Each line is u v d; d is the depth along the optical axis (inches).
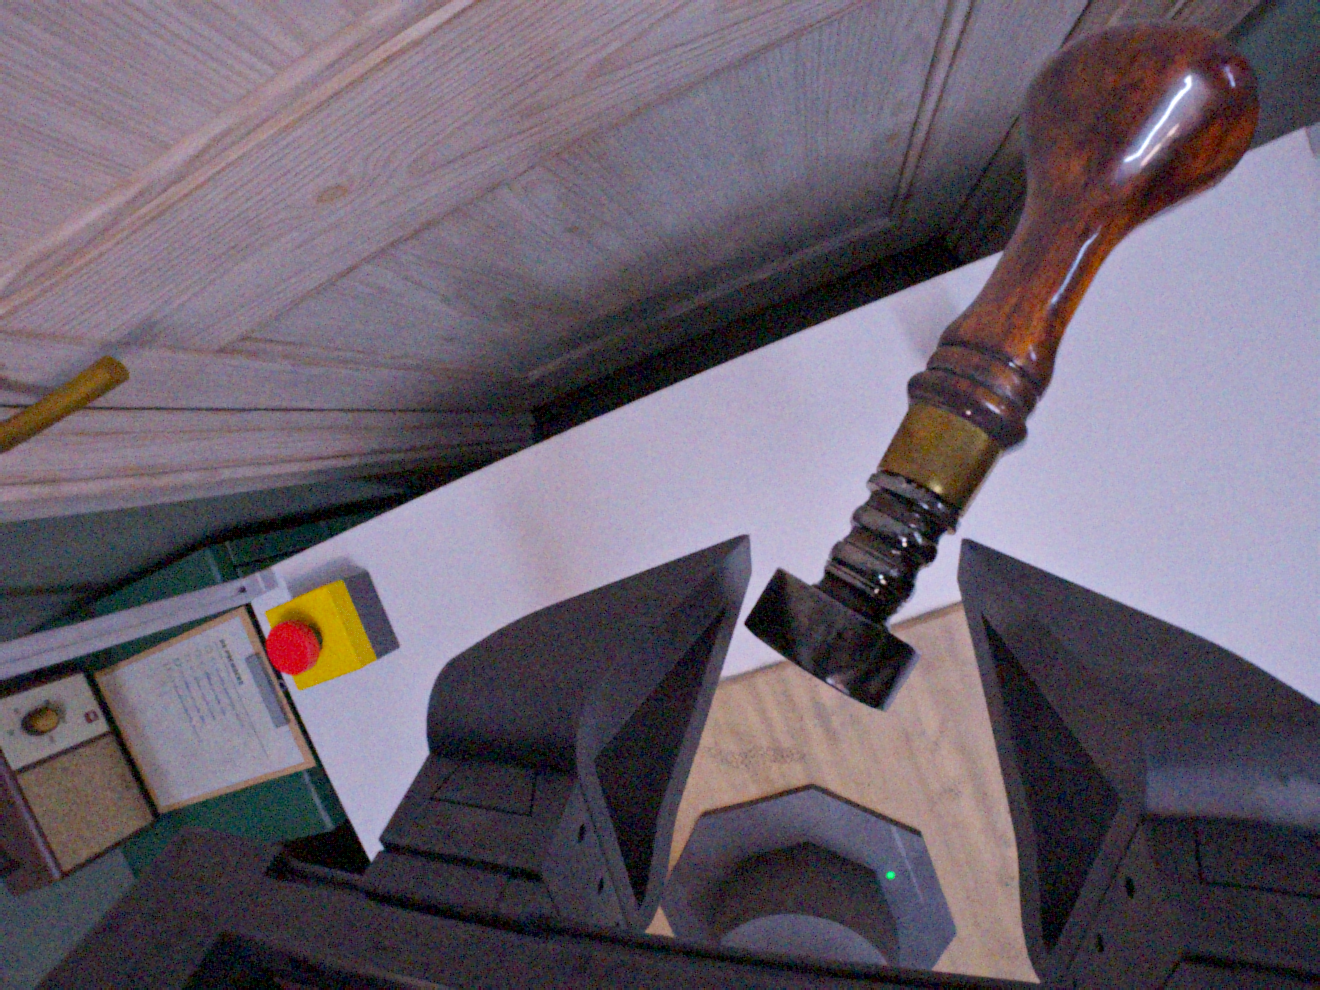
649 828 4.08
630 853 4.08
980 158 31.42
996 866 18.26
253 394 25.65
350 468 33.54
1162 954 2.22
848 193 31.72
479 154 16.24
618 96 16.04
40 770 32.71
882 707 4.91
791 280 43.86
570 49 13.59
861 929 16.18
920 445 5.00
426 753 21.99
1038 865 3.56
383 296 23.37
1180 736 2.43
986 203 36.32
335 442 32.02
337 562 21.60
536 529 20.00
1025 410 4.97
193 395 23.15
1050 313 4.91
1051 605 3.74
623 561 19.62
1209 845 2.33
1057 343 4.98
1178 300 15.75
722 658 5.19
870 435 17.78
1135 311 16.00
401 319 26.18
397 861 2.73
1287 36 23.17
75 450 19.95
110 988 2.40
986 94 23.82
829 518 18.30
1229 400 15.84
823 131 23.62
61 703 34.54
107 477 20.91
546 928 2.58
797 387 17.97
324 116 12.63
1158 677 2.80
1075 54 4.81
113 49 10.17
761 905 16.87
